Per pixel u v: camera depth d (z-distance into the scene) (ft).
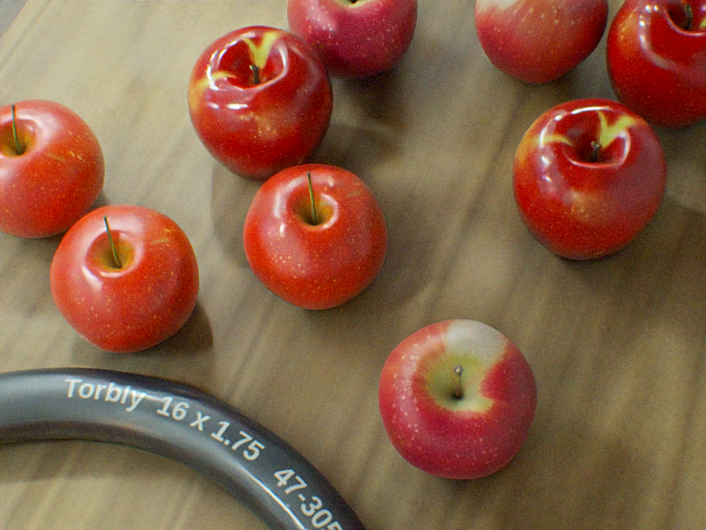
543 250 2.106
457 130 2.239
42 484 1.921
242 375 2.005
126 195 2.190
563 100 2.266
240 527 1.876
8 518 1.895
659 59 2.022
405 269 2.096
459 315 2.048
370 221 1.935
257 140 1.998
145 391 1.889
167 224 1.944
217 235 2.142
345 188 1.942
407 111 2.265
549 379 1.984
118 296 1.865
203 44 2.360
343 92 2.291
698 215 2.132
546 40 2.101
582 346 2.012
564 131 1.928
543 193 1.912
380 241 1.951
